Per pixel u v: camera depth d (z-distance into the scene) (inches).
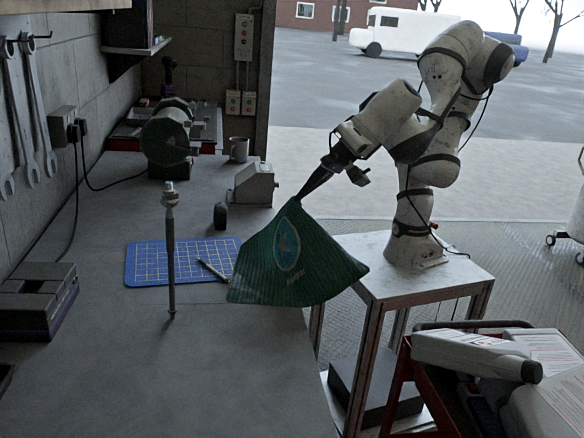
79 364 31.29
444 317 101.24
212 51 111.55
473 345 34.61
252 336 35.73
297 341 35.69
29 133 42.53
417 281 54.49
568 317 105.70
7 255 40.11
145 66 110.54
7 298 32.42
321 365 83.83
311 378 32.21
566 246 141.96
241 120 119.96
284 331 36.66
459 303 106.94
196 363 32.48
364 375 55.09
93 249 45.42
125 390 29.63
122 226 50.49
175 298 39.30
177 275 42.34
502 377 33.05
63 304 35.05
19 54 39.91
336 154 37.65
